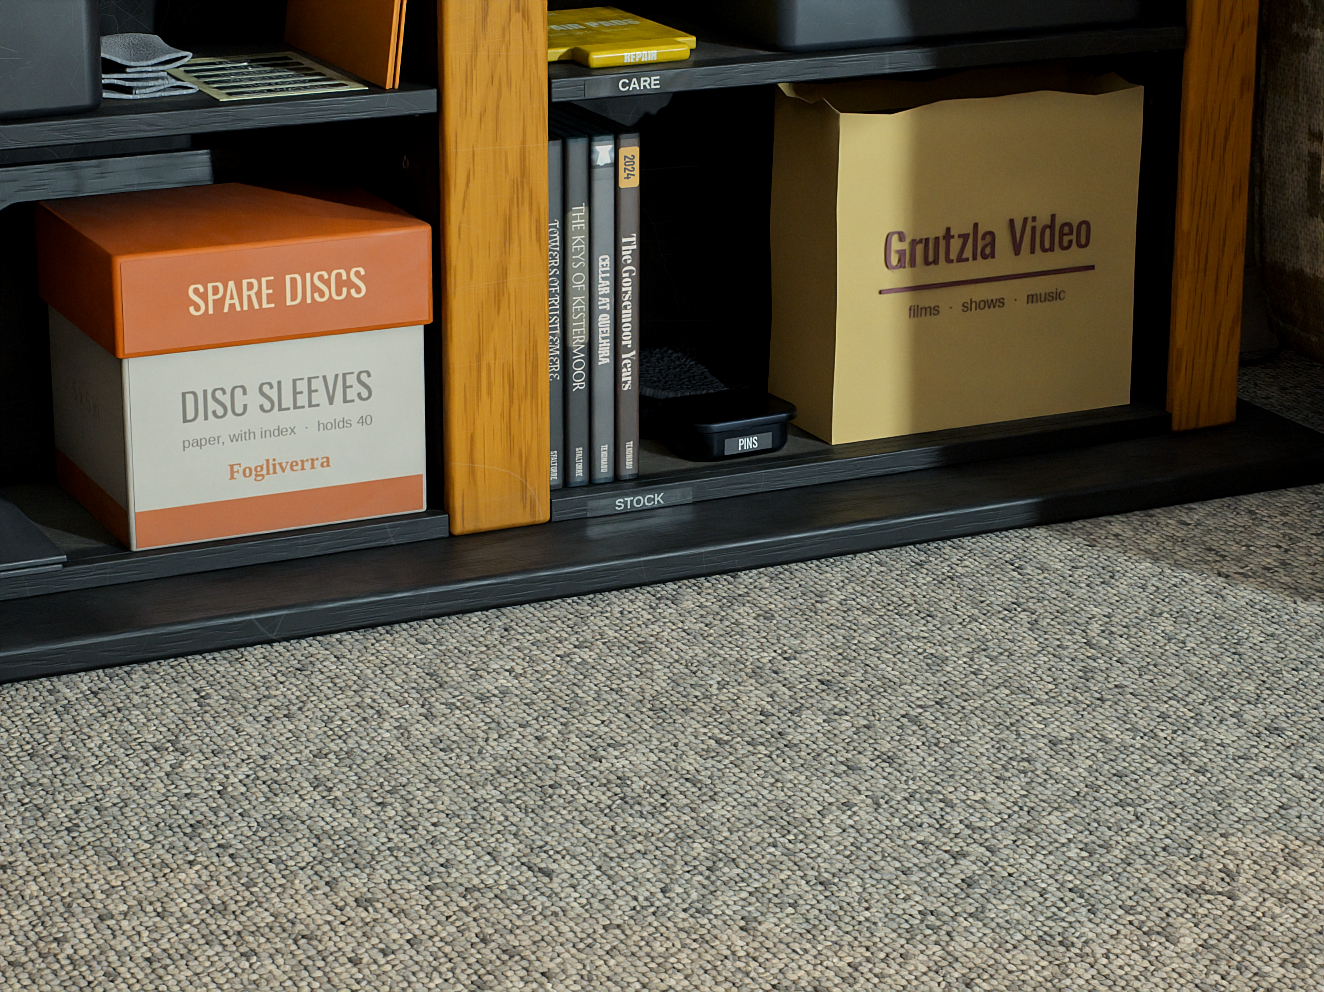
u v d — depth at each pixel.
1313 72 1.976
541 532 1.805
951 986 1.330
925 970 1.344
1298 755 1.562
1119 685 1.647
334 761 1.549
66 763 1.545
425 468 1.789
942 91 1.972
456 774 1.535
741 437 1.879
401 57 1.771
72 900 1.403
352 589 1.717
